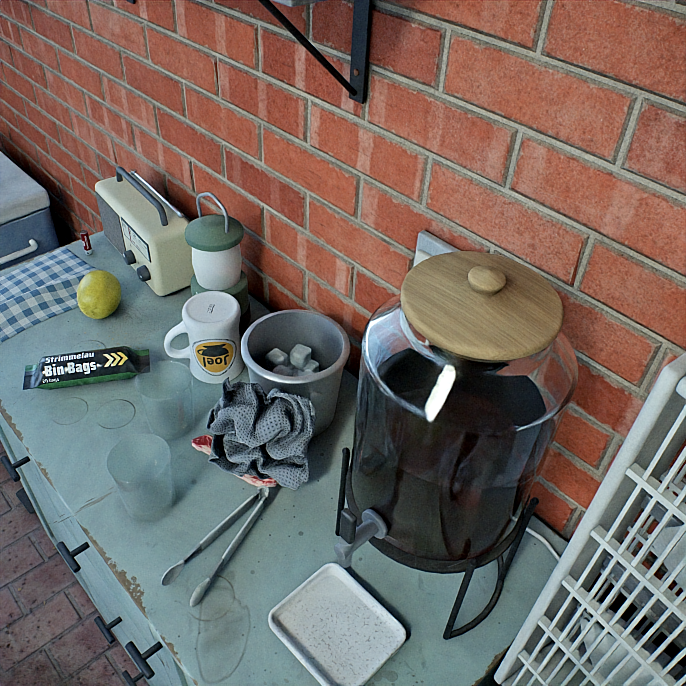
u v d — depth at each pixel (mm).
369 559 804
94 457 898
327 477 893
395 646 708
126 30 1106
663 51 495
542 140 616
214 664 699
